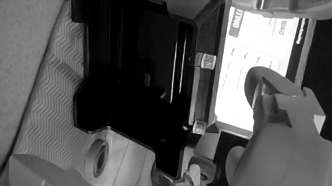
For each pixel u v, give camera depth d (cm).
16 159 19.2
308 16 50.2
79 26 27.7
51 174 18.1
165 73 28.8
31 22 22.8
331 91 80.5
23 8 21.9
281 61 68.3
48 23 24.4
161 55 28.5
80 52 28.8
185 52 28.4
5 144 23.1
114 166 41.1
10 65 21.9
